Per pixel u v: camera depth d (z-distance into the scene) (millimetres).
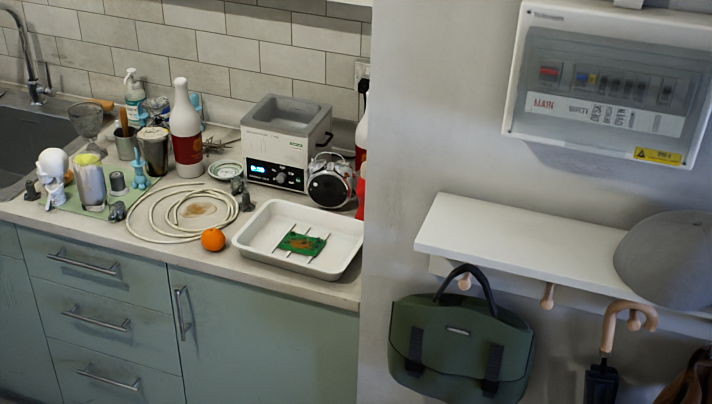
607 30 1138
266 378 2003
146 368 2161
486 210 1409
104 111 2413
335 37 2077
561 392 1624
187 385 2138
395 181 1483
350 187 1945
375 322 1702
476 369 1546
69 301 2118
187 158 2078
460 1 1252
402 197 1498
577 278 1254
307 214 1936
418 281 1597
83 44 2388
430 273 1550
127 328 2093
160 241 1872
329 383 1928
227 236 1905
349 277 1785
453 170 1426
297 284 1761
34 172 2124
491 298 1487
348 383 1904
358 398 1856
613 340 1506
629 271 1232
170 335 2045
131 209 1980
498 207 1418
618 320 1477
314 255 1835
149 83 2380
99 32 2341
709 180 1268
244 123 1993
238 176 2063
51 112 2413
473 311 1491
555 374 1603
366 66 2071
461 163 1412
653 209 1330
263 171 2055
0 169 2592
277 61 2180
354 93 2149
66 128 2404
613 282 1248
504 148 1366
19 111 2438
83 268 2020
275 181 2060
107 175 2115
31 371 2377
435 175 1445
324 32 2081
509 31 1250
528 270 1277
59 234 1948
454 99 1348
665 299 1193
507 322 1514
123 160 2190
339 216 1908
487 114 1342
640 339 1483
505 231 1357
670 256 1180
